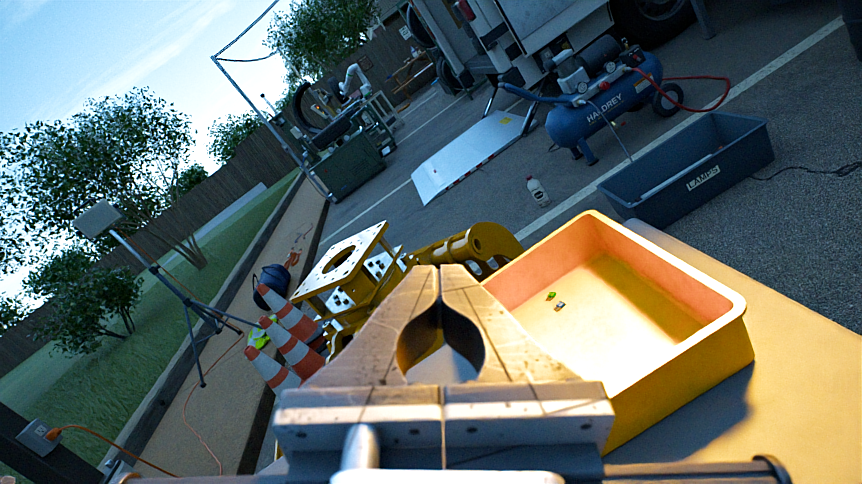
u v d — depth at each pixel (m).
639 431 0.420
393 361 0.141
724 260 1.531
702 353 0.396
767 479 0.118
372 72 12.679
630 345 0.507
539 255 0.661
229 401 2.888
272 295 2.833
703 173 1.756
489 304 0.162
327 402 0.119
